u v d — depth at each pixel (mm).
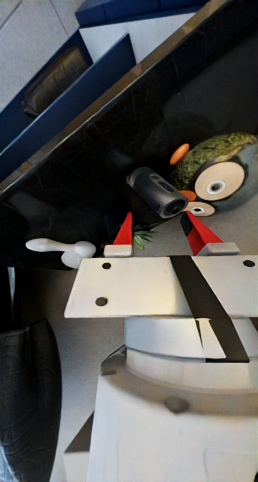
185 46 114
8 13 402
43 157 151
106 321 405
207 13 107
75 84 317
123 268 83
